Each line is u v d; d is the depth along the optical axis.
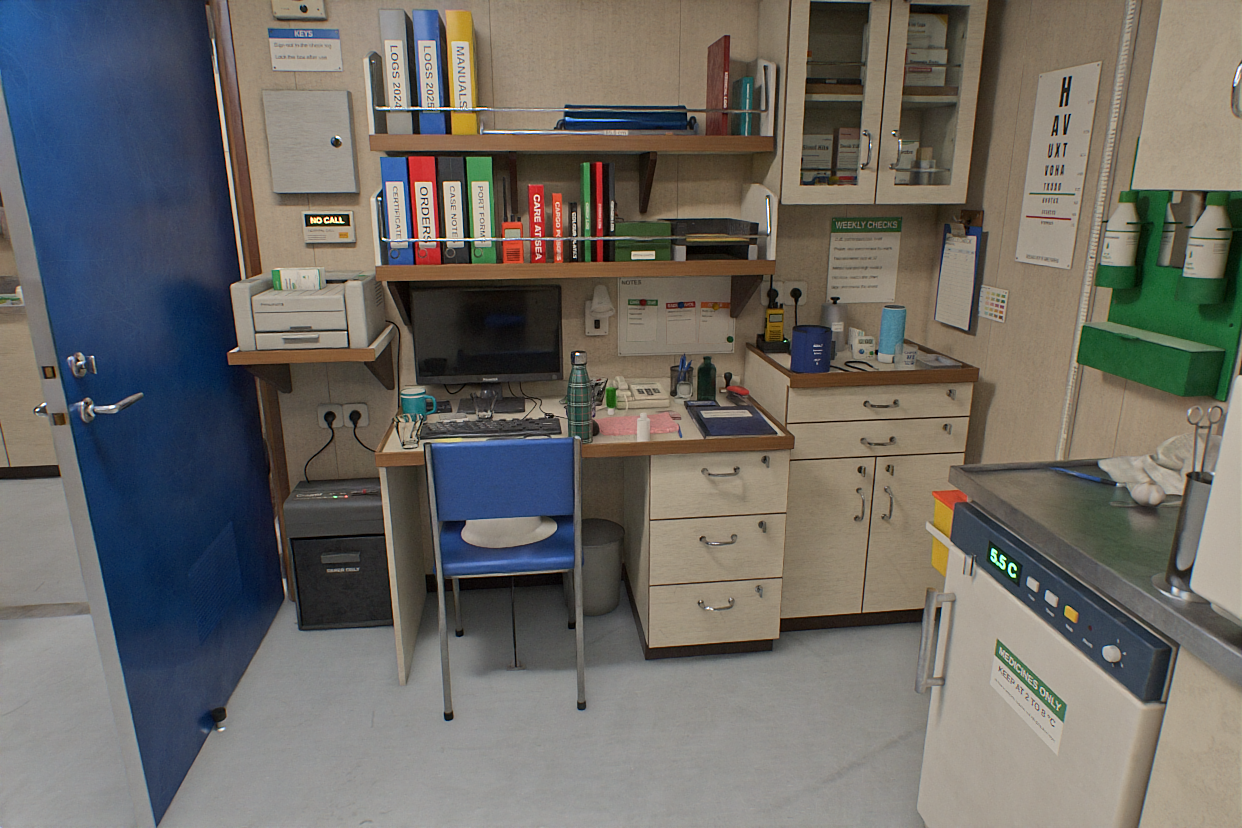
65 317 1.566
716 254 2.683
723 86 2.343
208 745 2.149
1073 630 1.265
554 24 2.475
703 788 1.994
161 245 2.000
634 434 2.345
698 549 2.378
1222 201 1.586
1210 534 0.984
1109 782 1.195
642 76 2.550
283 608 2.847
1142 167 1.461
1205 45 1.315
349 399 2.724
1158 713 1.132
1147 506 1.425
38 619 2.774
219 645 2.273
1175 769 1.096
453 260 2.314
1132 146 1.897
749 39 2.558
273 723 2.238
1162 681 1.116
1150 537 1.307
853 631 2.691
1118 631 1.166
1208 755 1.041
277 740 2.169
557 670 2.481
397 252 2.288
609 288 2.728
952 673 1.640
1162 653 1.102
